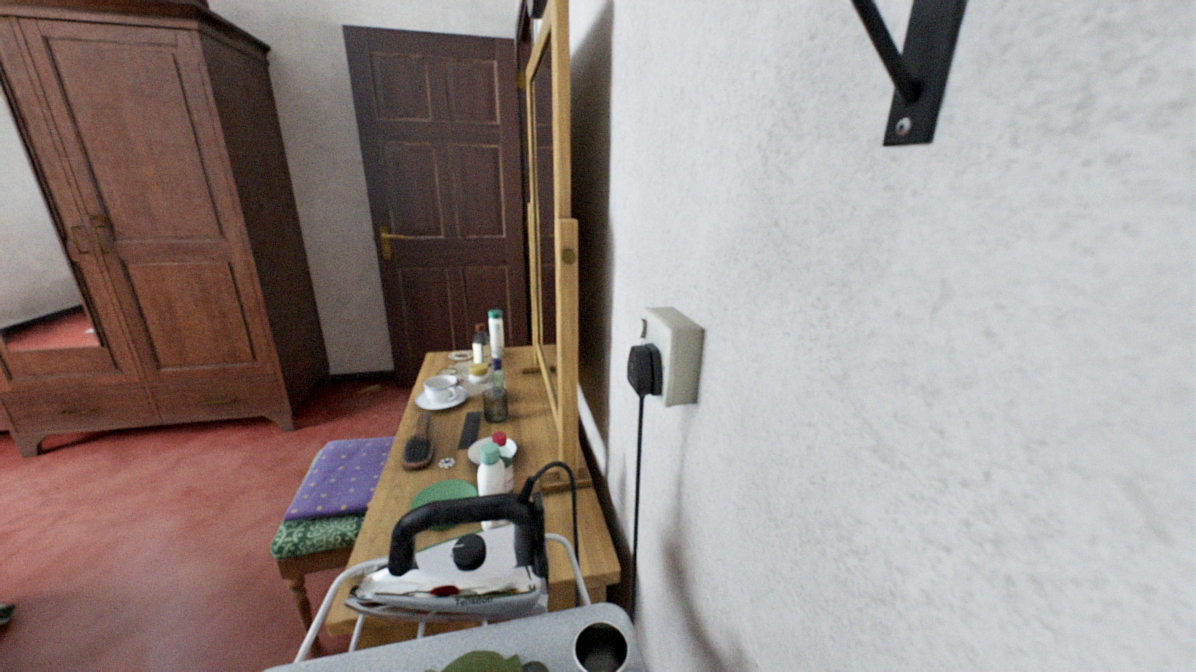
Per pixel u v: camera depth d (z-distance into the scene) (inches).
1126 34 5.43
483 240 107.38
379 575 19.02
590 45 32.61
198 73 71.94
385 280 105.38
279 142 95.19
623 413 29.81
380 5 93.38
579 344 45.09
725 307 15.47
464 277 109.76
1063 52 6.03
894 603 9.28
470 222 105.54
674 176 19.09
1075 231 6.02
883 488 9.38
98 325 80.39
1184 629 5.25
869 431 9.65
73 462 83.24
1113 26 5.53
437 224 104.24
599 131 31.54
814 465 11.46
